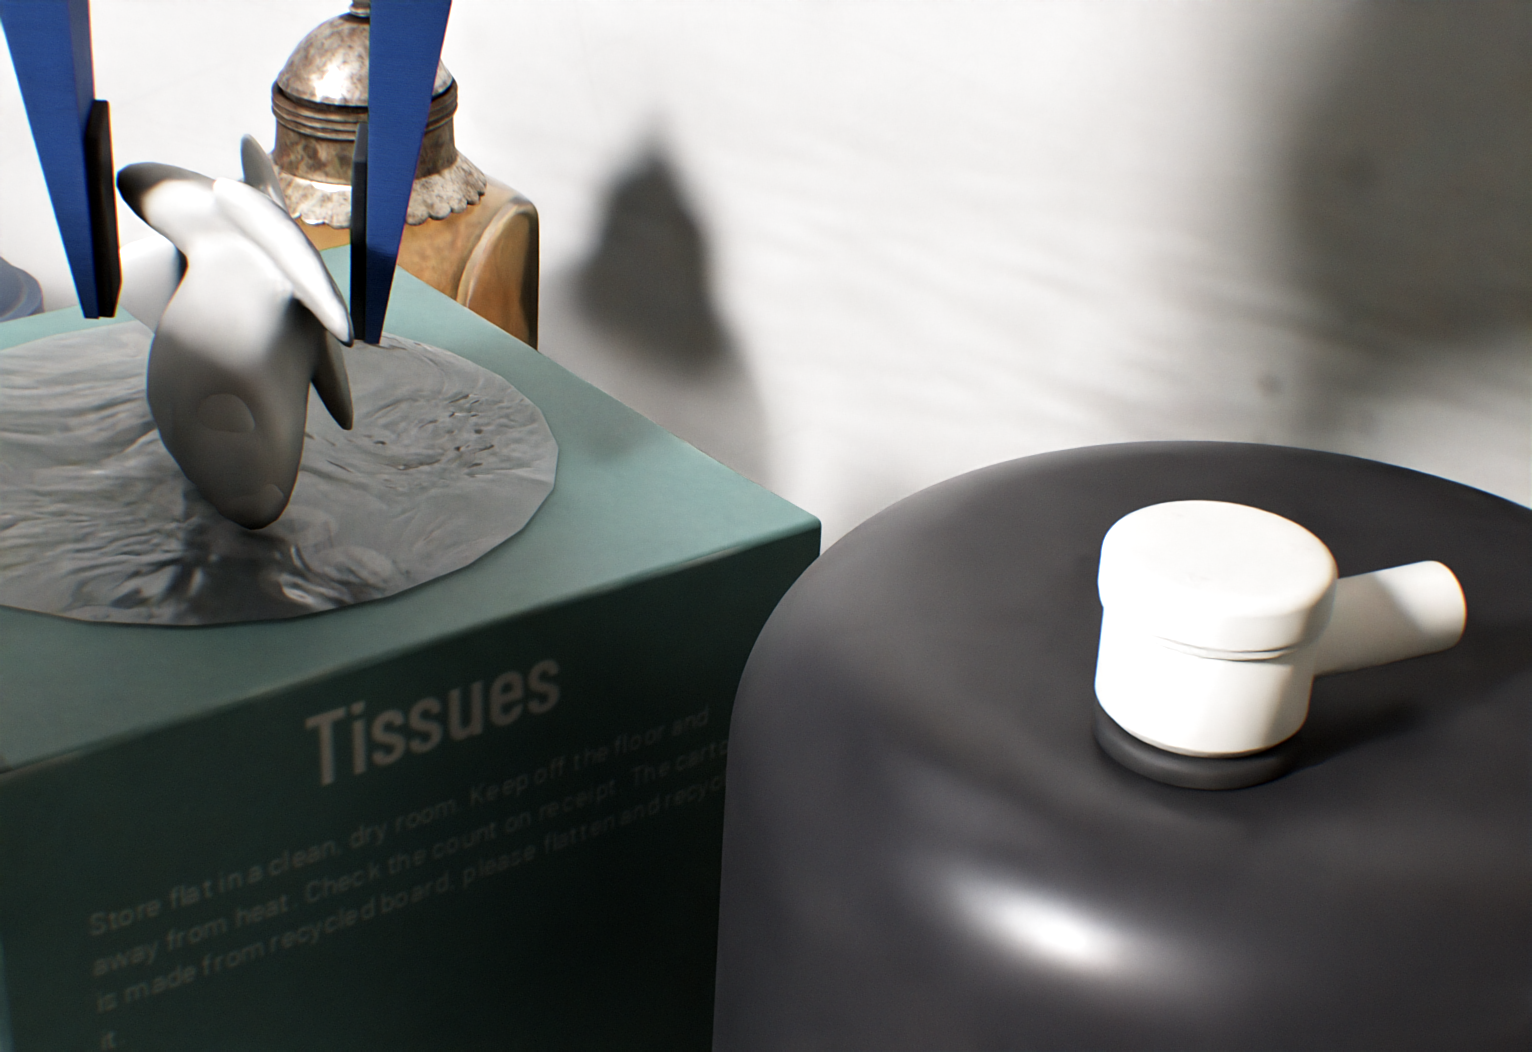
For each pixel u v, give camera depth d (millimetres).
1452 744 255
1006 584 279
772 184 540
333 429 372
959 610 273
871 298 535
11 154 669
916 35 509
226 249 338
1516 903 236
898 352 536
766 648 281
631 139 556
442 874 337
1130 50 484
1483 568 287
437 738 329
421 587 334
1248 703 242
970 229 517
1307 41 464
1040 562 283
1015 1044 241
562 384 388
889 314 534
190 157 632
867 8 513
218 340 333
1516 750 254
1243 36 471
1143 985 235
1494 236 456
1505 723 258
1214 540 247
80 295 348
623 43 549
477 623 327
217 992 322
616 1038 368
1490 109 449
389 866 331
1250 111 475
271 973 326
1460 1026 233
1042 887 240
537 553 343
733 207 547
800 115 530
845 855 253
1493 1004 233
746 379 560
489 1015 351
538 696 336
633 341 574
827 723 262
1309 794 246
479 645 327
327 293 326
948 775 250
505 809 340
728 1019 282
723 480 364
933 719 256
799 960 260
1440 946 234
